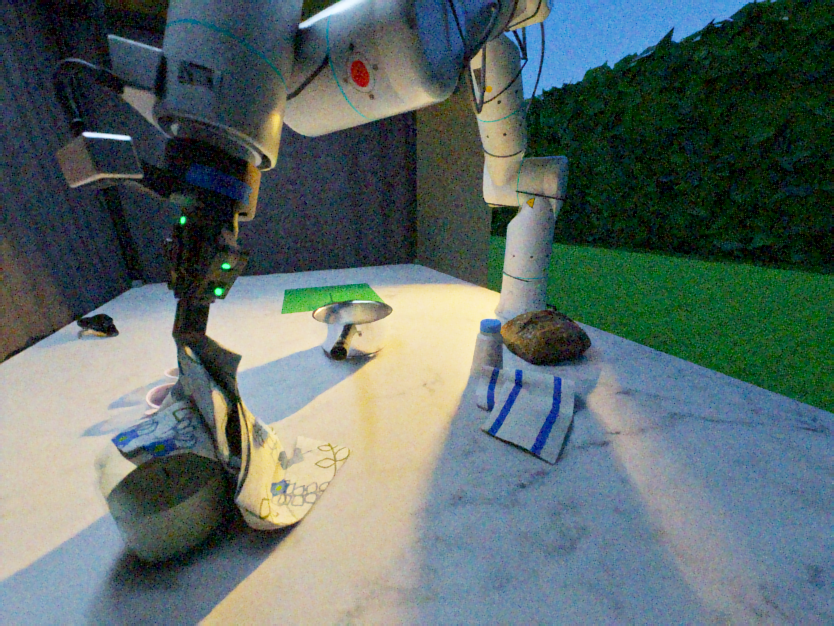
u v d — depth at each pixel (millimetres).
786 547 289
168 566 276
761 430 441
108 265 1146
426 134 2106
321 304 1036
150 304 1047
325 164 1491
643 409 489
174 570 273
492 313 942
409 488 352
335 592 257
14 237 746
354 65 282
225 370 301
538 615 242
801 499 336
